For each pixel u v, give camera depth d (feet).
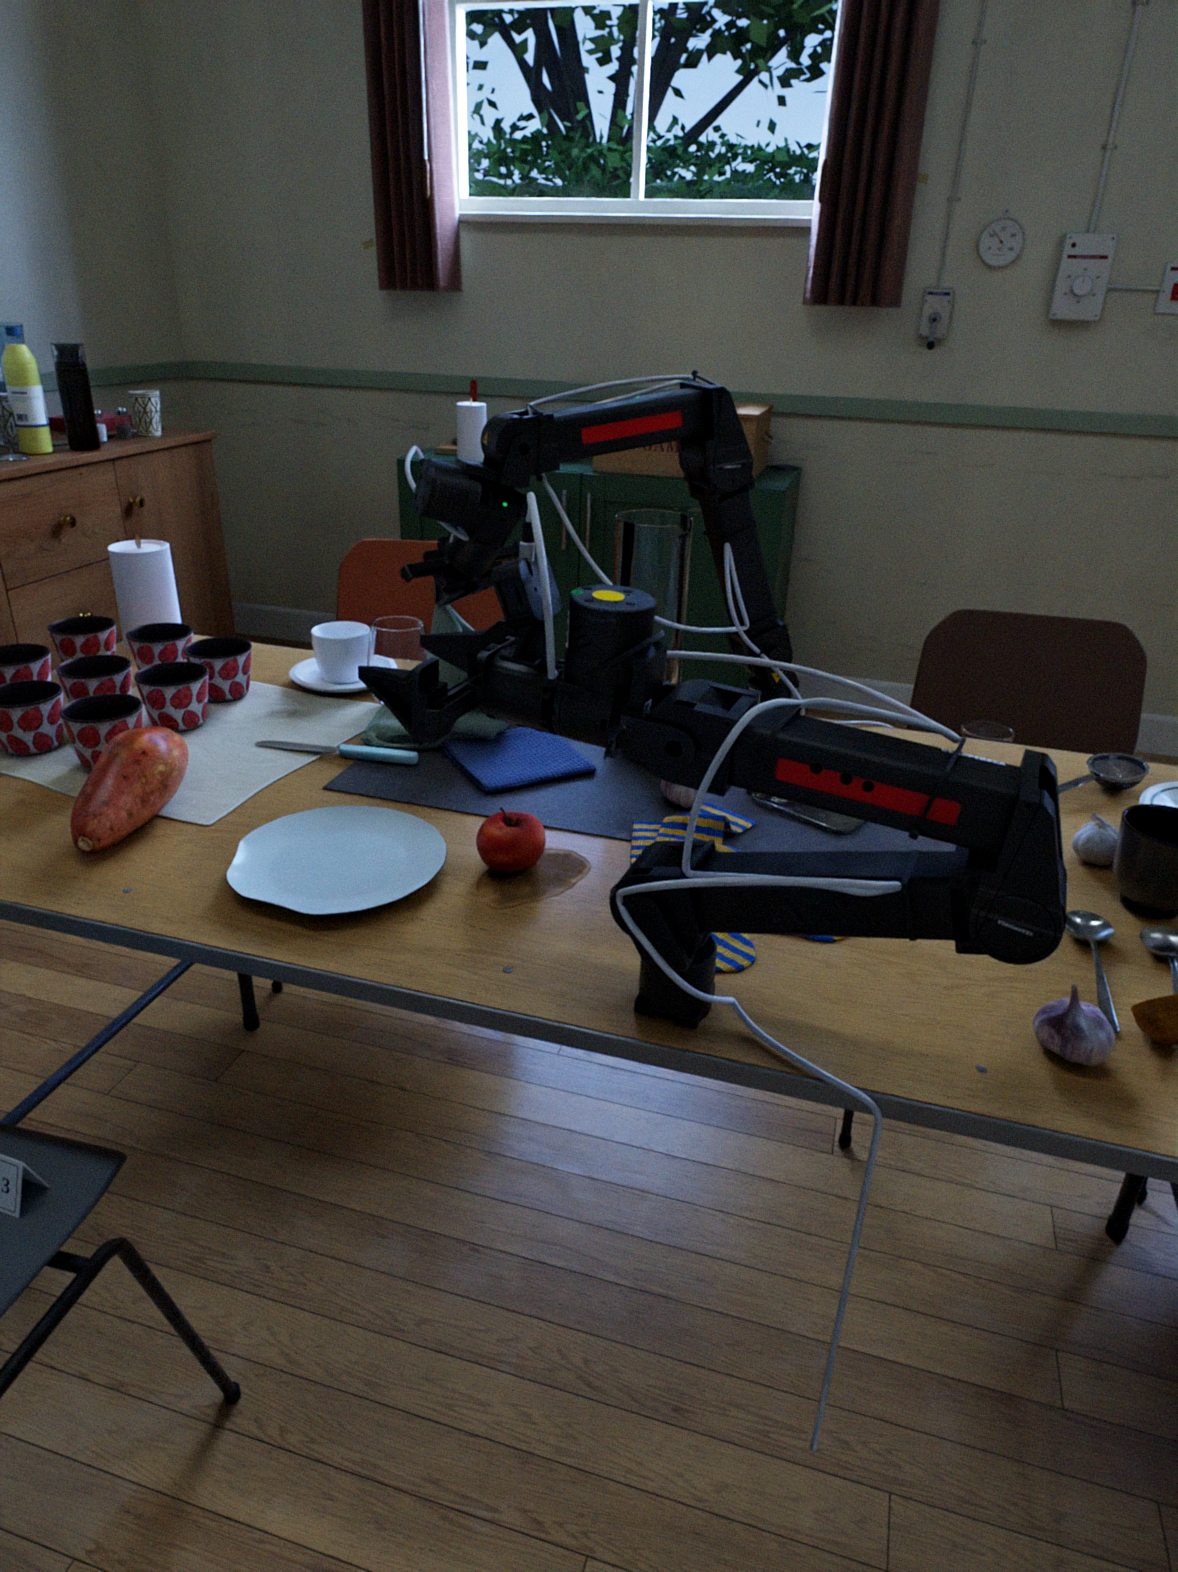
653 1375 4.314
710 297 9.962
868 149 8.734
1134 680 5.728
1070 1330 4.560
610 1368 4.336
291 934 3.033
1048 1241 4.989
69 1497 3.817
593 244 10.069
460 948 2.995
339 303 11.036
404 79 9.598
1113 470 9.578
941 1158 5.451
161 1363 4.297
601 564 9.883
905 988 2.885
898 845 3.622
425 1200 5.101
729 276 9.838
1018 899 2.142
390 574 7.024
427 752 4.218
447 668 4.248
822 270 9.276
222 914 3.118
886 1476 3.972
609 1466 3.975
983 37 8.550
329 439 11.715
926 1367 4.382
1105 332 9.152
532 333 10.584
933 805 2.195
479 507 3.645
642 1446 4.048
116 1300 4.554
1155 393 9.232
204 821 3.633
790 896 2.419
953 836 2.201
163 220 11.155
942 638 5.896
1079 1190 5.282
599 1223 5.006
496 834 3.281
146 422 9.345
